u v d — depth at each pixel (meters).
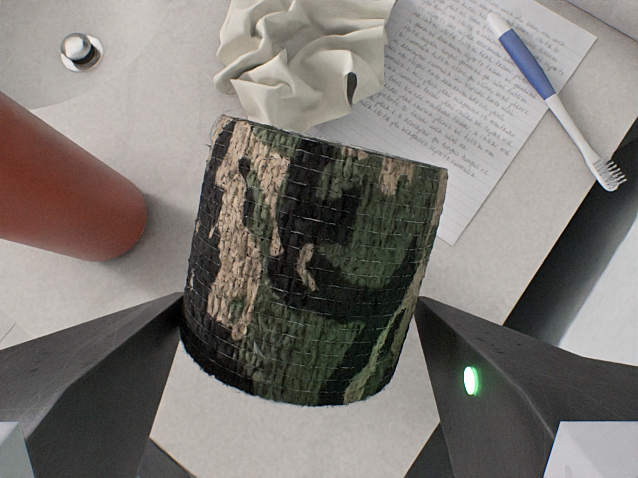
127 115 0.377
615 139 0.364
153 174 0.366
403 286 0.085
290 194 0.073
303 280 0.075
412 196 0.078
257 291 0.078
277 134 0.074
